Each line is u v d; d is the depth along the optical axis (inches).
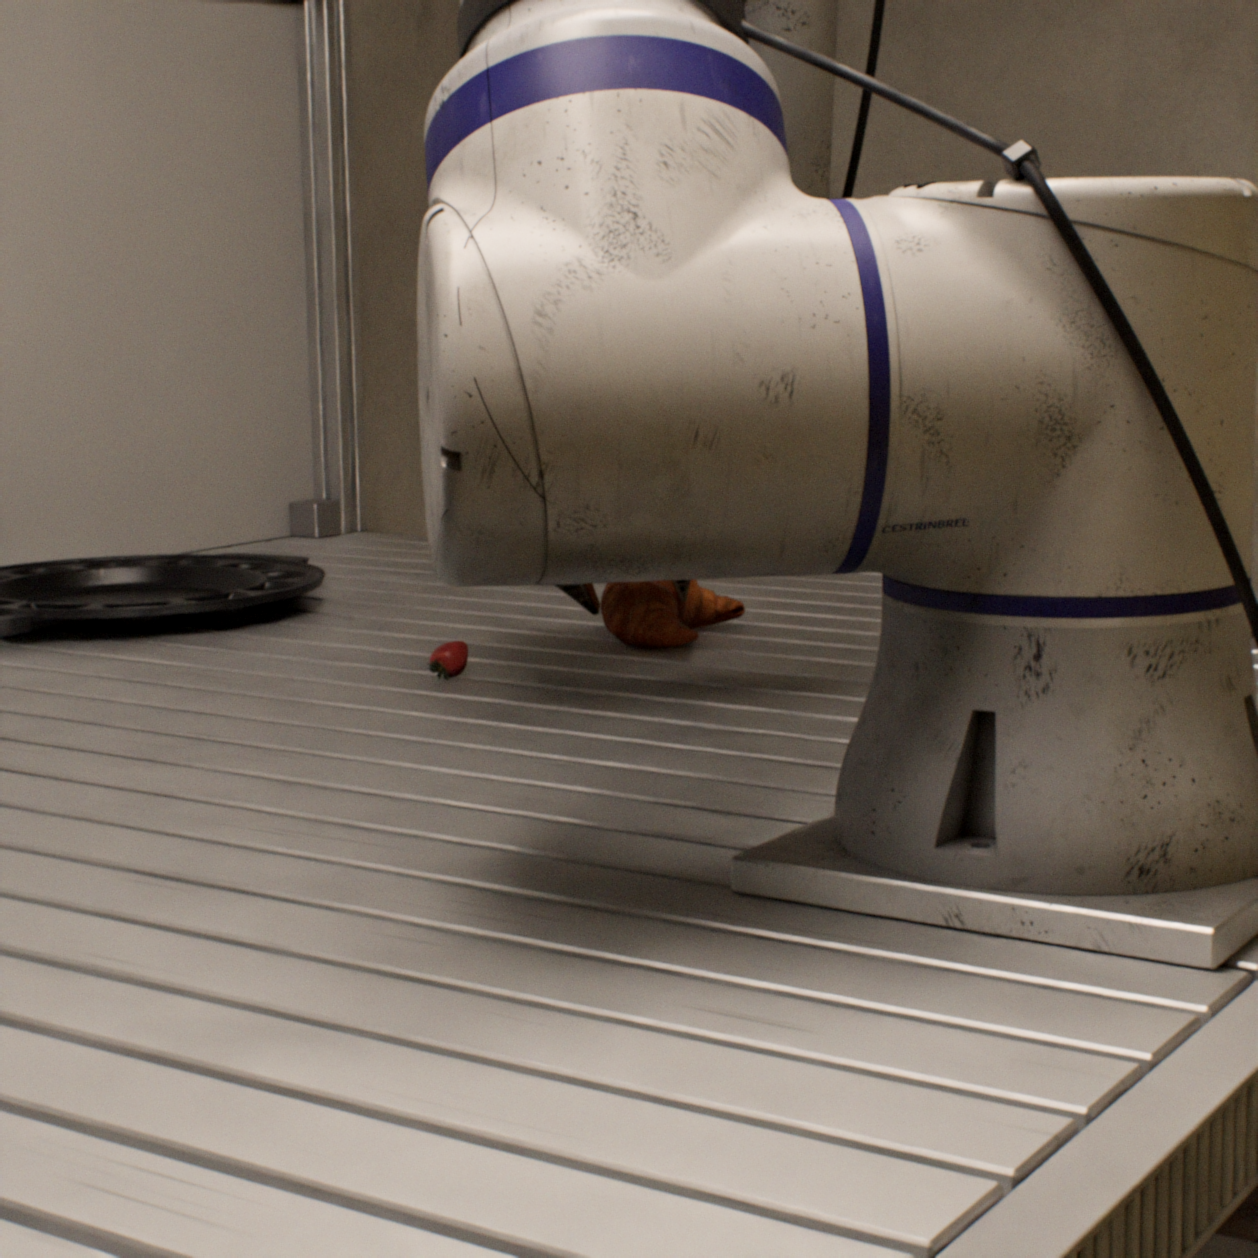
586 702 54.85
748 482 34.24
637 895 37.87
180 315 84.41
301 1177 26.28
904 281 34.45
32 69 77.57
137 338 82.65
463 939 35.52
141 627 65.90
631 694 55.88
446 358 33.17
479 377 33.12
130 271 82.11
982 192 35.06
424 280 36.00
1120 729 35.31
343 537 90.23
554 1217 25.04
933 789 36.10
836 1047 30.36
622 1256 24.03
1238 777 35.93
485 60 36.00
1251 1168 29.95
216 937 36.11
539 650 62.89
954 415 34.35
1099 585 35.15
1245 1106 29.52
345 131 89.20
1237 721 36.31
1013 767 35.46
